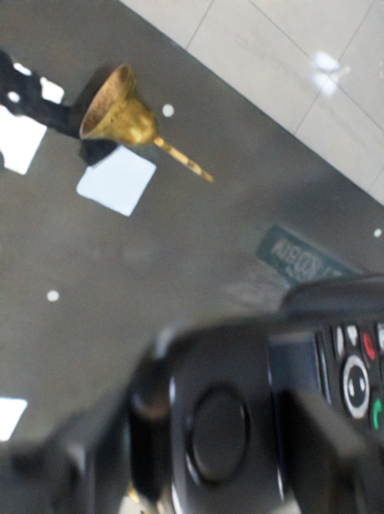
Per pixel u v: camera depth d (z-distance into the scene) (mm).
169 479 69
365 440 74
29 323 450
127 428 90
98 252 448
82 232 430
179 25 1339
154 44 382
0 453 57
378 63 1733
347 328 123
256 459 84
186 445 72
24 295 433
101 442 68
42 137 376
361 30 1630
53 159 388
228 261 531
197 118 430
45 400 502
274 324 98
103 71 374
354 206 584
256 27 1448
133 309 500
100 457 67
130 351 526
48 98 364
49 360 480
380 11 1628
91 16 350
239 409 83
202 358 78
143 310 507
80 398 524
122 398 88
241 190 492
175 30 1341
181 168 446
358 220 600
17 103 355
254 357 90
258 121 462
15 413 492
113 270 465
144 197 443
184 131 430
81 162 400
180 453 70
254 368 89
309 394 91
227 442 79
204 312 551
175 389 72
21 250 412
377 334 139
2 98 349
